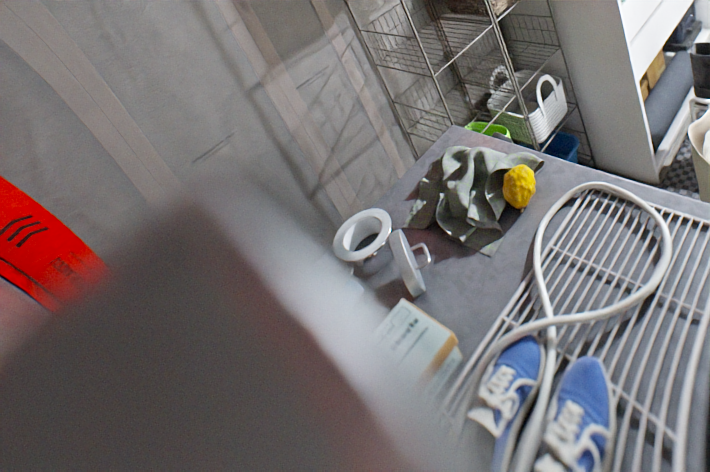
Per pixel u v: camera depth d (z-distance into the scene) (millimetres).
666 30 2035
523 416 595
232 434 66
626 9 1754
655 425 570
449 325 746
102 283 85
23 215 1030
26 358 77
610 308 670
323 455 67
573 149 2083
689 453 552
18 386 75
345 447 69
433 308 781
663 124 2083
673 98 2184
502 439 558
